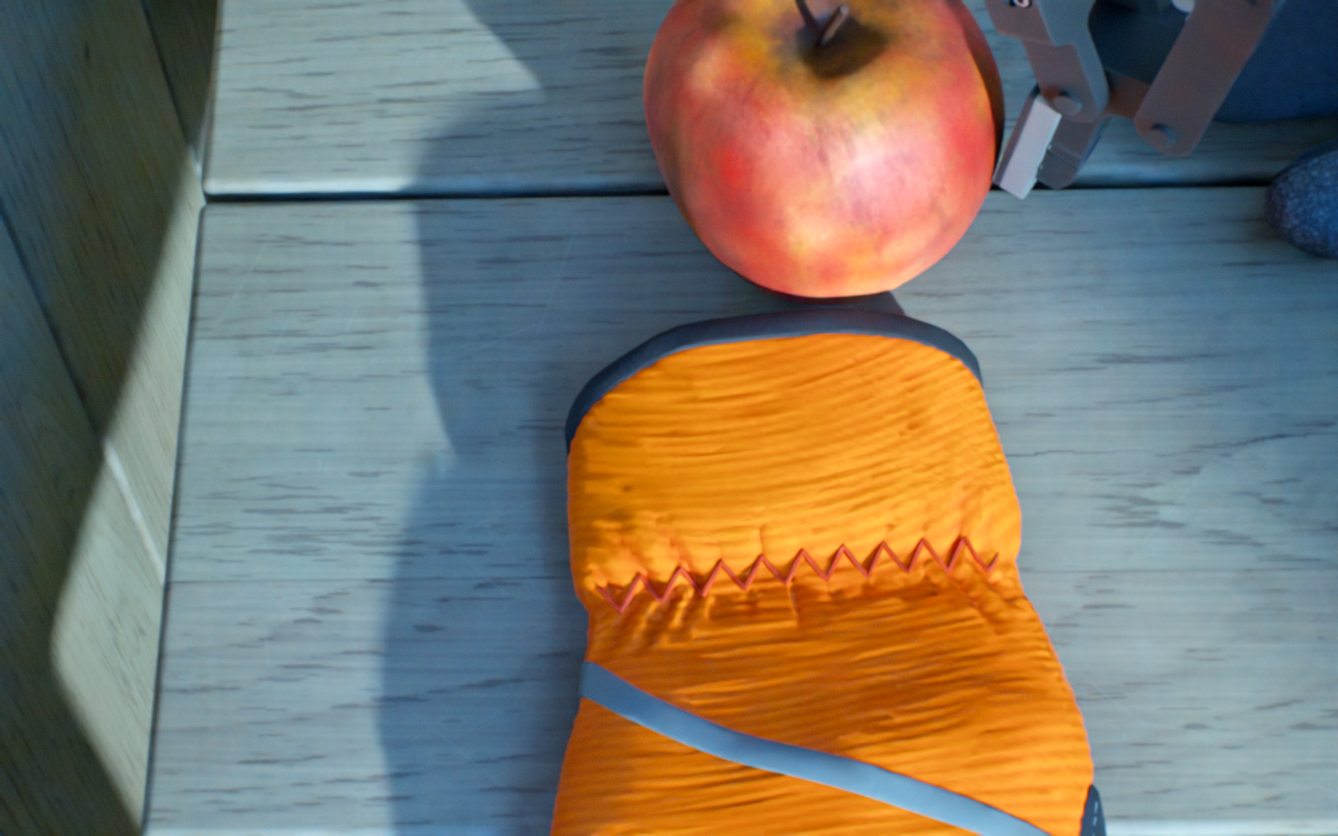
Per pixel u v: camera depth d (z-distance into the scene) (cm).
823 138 56.3
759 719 54.8
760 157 56.6
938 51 57.0
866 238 57.4
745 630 56.1
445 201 63.7
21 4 74.4
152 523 89.2
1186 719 57.6
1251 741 57.3
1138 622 58.6
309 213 63.7
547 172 64.0
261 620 59.2
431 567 59.6
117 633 84.3
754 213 57.3
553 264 62.9
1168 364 61.2
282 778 57.6
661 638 56.3
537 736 57.9
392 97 65.0
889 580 56.8
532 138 64.4
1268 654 58.1
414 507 60.3
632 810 54.3
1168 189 63.3
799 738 54.3
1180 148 54.5
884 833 53.2
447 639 58.9
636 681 55.8
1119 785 57.0
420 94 65.0
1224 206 63.0
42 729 75.6
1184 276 62.2
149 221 89.4
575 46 65.5
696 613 56.5
